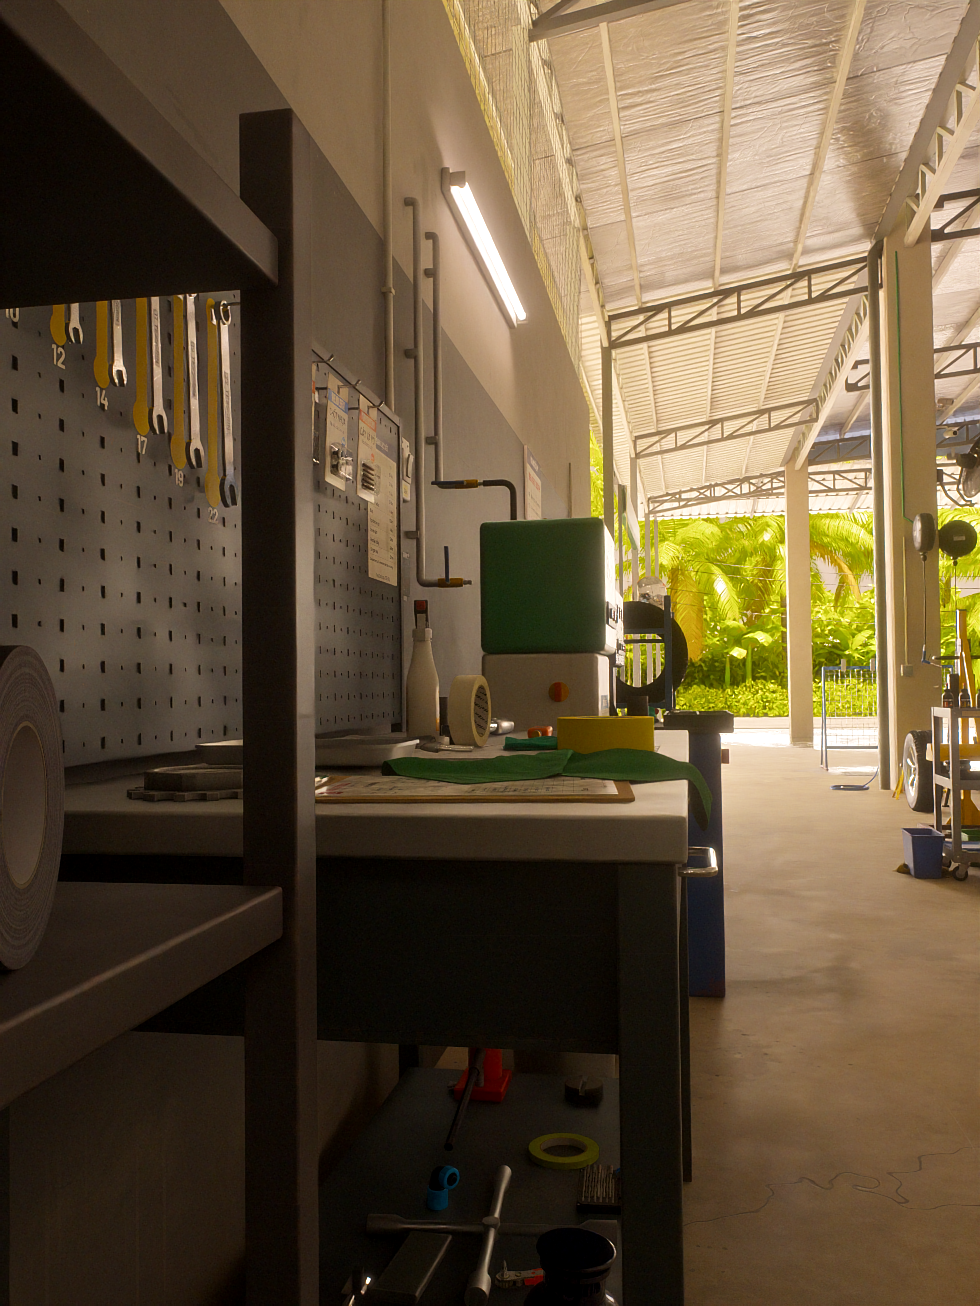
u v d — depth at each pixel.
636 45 6.361
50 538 1.065
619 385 12.404
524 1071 2.403
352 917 0.878
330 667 1.891
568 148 7.113
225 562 1.468
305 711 0.653
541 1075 2.227
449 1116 2.020
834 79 7.102
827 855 6.296
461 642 3.289
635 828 0.785
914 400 9.859
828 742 18.319
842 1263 1.868
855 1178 2.187
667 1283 0.780
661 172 7.975
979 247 11.796
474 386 3.563
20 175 0.499
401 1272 1.455
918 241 9.889
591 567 2.730
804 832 7.280
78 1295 1.201
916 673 9.794
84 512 1.126
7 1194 0.917
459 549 3.283
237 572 1.507
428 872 0.868
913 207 9.524
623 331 11.346
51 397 1.071
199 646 1.386
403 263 2.682
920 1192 2.124
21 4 0.394
